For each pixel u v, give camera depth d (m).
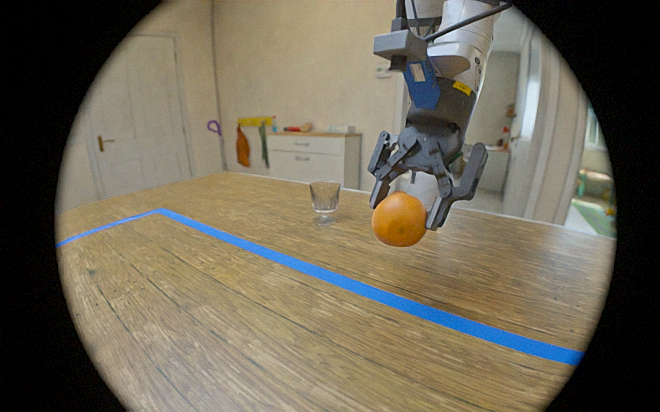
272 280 0.373
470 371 0.227
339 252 0.456
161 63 2.182
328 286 0.360
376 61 1.743
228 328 0.281
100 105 1.816
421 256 0.444
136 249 0.454
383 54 0.205
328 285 0.363
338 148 1.838
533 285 0.354
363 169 2.093
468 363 0.236
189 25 2.279
